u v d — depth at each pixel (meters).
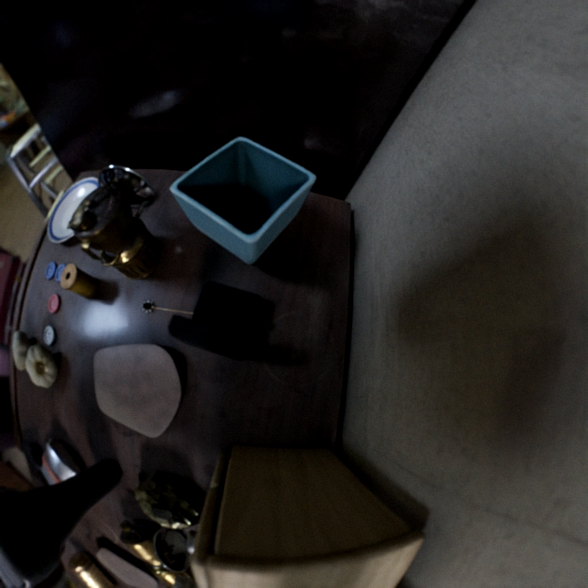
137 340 0.175
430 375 0.114
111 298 0.177
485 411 0.070
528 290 0.061
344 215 0.271
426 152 0.138
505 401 0.061
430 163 0.134
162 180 0.226
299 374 0.205
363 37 0.097
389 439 0.133
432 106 0.122
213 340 0.133
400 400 0.135
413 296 0.146
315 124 0.211
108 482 0.099
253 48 0.117
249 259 0.170
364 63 0.127
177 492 0.128
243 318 0.173
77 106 0.107
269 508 0.084
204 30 0.084
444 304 0.114
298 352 0.210
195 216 0.153
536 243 0.057
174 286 0.198
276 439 0.182
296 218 0.252
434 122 0.123
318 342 0.218
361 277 0.241
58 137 0.136
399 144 0.180
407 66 0.117
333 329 0.225
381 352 0.174
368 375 0.187
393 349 0.158
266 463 0.142
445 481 0.073
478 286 0.091
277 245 0.237
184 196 0.133
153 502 0.103
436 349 0.114
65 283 0.130
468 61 0.061
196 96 0.168
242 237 0.134
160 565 0.062
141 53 0.084
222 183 0.184
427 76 0.117
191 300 0.199
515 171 0.063
